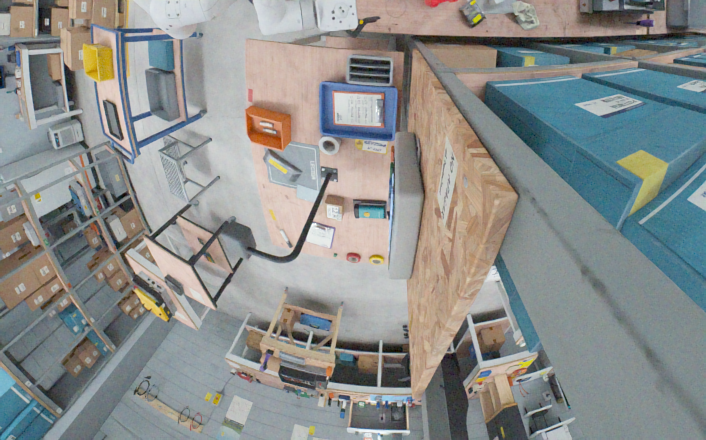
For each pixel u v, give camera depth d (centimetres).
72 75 154.5
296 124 69.3
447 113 22.3
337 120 68.6
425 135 34.2
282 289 138.5
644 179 7.1
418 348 10.9
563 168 14.9
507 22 81.4
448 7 81.8
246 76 70.4
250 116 62.2
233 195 150.1
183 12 37.4
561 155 15.7
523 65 62.7
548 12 81.6
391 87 66.8
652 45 62.5
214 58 159.3
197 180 150.3
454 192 16.0
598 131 15.2
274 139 66.5
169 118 114.7
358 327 131.9
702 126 8.4
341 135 65.8
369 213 63.4
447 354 85.9
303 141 68.9
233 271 110.0
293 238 65.3
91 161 140.8
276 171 65.6
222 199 149.3
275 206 66.7
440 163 22.3
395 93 66.7
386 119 69.2
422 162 34.2
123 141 71.4
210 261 106.2
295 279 141.2
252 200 150.2
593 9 73.3
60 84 124.8
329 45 138.6
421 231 26.3
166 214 143.7
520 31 81.1
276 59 70.8
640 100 18.8
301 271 142.8
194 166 151.5
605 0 68.3
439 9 81.8
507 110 28.1
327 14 55.6
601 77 32.1
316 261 144.8
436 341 8.0
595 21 81.2
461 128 18.5
